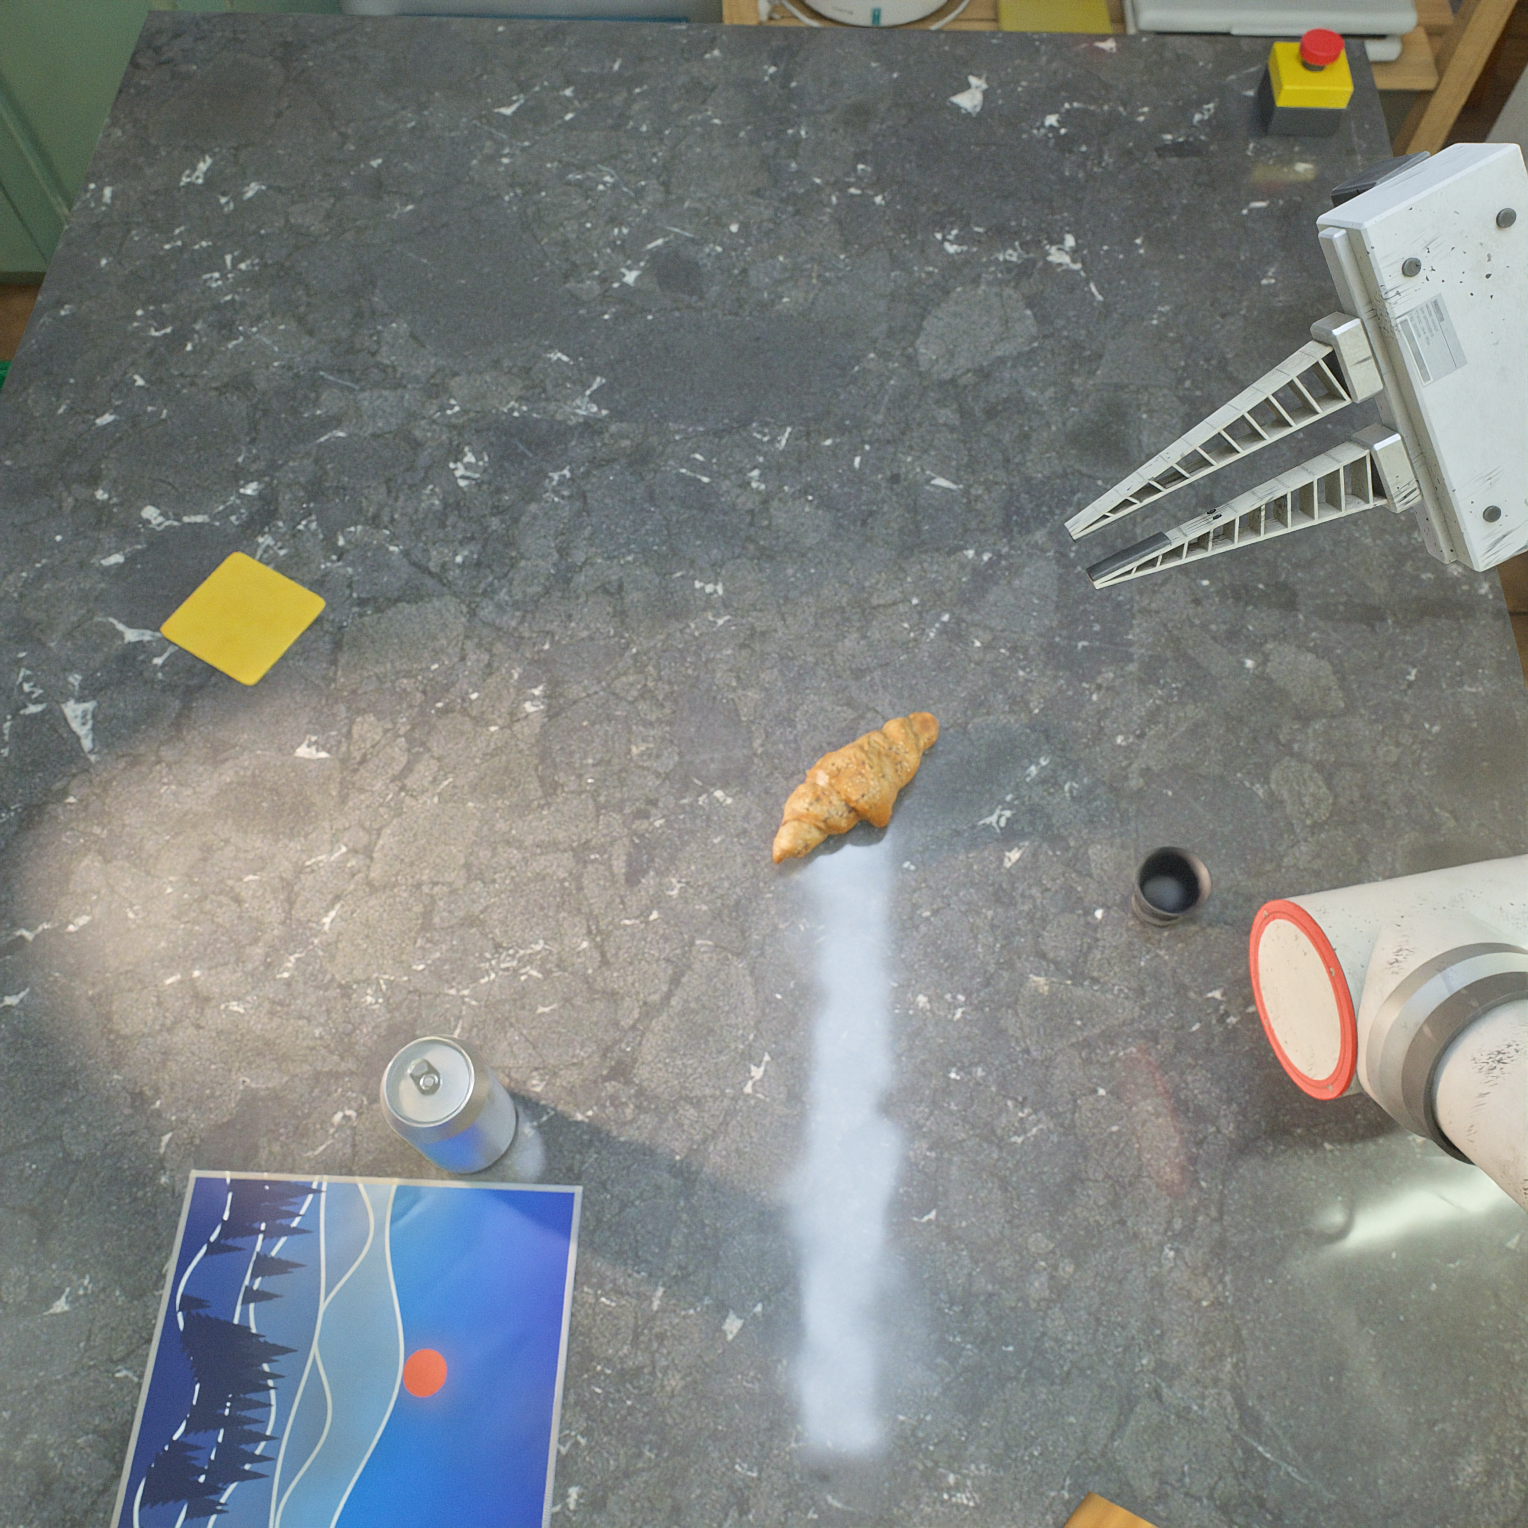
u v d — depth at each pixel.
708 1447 0.824
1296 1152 0.903
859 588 1.110
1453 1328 0.854
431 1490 0.813
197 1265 0.871
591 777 1.031
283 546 1.130
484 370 1.218
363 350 1.229
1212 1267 0.870
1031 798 1.023
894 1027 0.942
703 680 1.070
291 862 1.000
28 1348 0.849
